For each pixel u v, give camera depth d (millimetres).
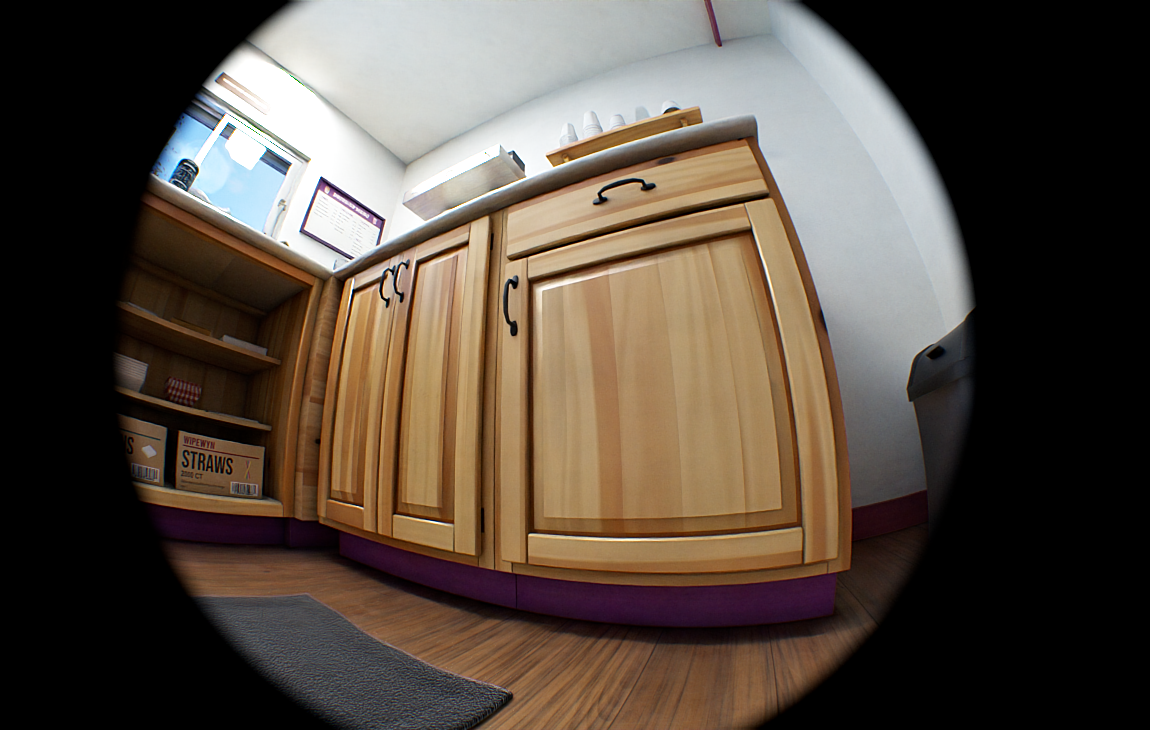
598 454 566
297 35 1239
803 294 476
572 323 656
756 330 502
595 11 1370
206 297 1131
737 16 1254
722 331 527
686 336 553
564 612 594
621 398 575
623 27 1453
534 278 728
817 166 1062
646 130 1297
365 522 765
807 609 404
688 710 255
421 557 778
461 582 710
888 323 837
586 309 650
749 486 447
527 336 696
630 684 335
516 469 624
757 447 457
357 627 445
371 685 291
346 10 1192
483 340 754
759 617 439
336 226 1834
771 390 471
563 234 722
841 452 408
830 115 1063
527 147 1820
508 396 674
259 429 1046
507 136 1939
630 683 338
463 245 873
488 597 672
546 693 326
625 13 1367
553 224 742
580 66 1721
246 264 986
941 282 701
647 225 638
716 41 1420
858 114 901
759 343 495
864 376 848
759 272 529
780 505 418
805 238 1039
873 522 707
